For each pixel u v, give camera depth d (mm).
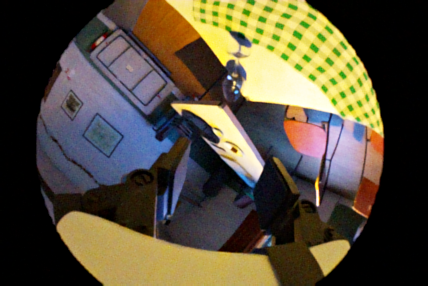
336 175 1608
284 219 57
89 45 1517
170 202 66
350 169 1243
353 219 1293
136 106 2613
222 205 3442
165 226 3699
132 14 1258
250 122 2311
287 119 974
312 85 315
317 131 806
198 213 3679
